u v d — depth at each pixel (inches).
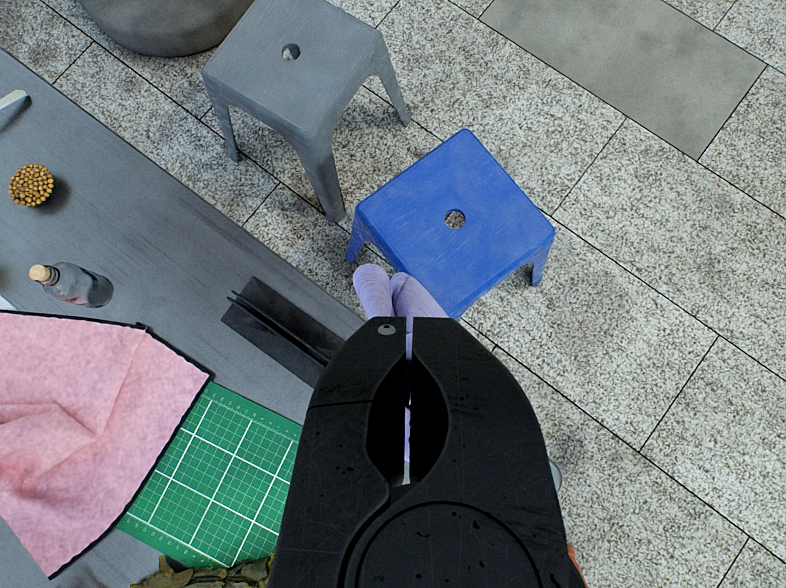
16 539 21.68
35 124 25.32
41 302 23.59
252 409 22.22
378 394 5.92
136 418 22.21
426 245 32.53
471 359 6.34
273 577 4.14
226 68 35.36
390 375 6.20
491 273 31.97
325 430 5.30
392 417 6.73
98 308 23.45
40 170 24.27
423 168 33.43
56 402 22.59
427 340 6.76
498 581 4.11
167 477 21.81
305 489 4.76
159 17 45.20
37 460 21.57
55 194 24.58
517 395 5.71
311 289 23.28
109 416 22.41
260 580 20.10
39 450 21.11
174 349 22.85
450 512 4.57
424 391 6.43
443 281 32.04
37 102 25.54
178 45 47.16
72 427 21.55
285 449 21.86
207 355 22.87
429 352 6.48
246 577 20.30
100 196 24.48
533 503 4.64
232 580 20.48
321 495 4.71
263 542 21.19
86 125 25.21
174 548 21.27
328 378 5.98
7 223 24.38
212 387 22.46
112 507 21.56
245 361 22.76
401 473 7.94
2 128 25.34
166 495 21.67
